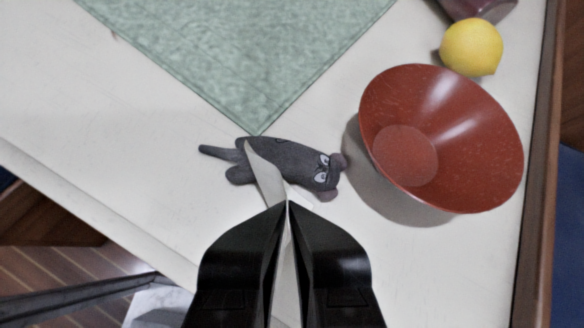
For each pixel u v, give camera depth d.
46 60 0.238
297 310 0.175
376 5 0.332
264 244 0.075
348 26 0.307
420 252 0.203
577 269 0.478
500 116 0.201
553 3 0.373
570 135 0.609
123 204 0.191
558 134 0.248
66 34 0.254
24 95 0.220
